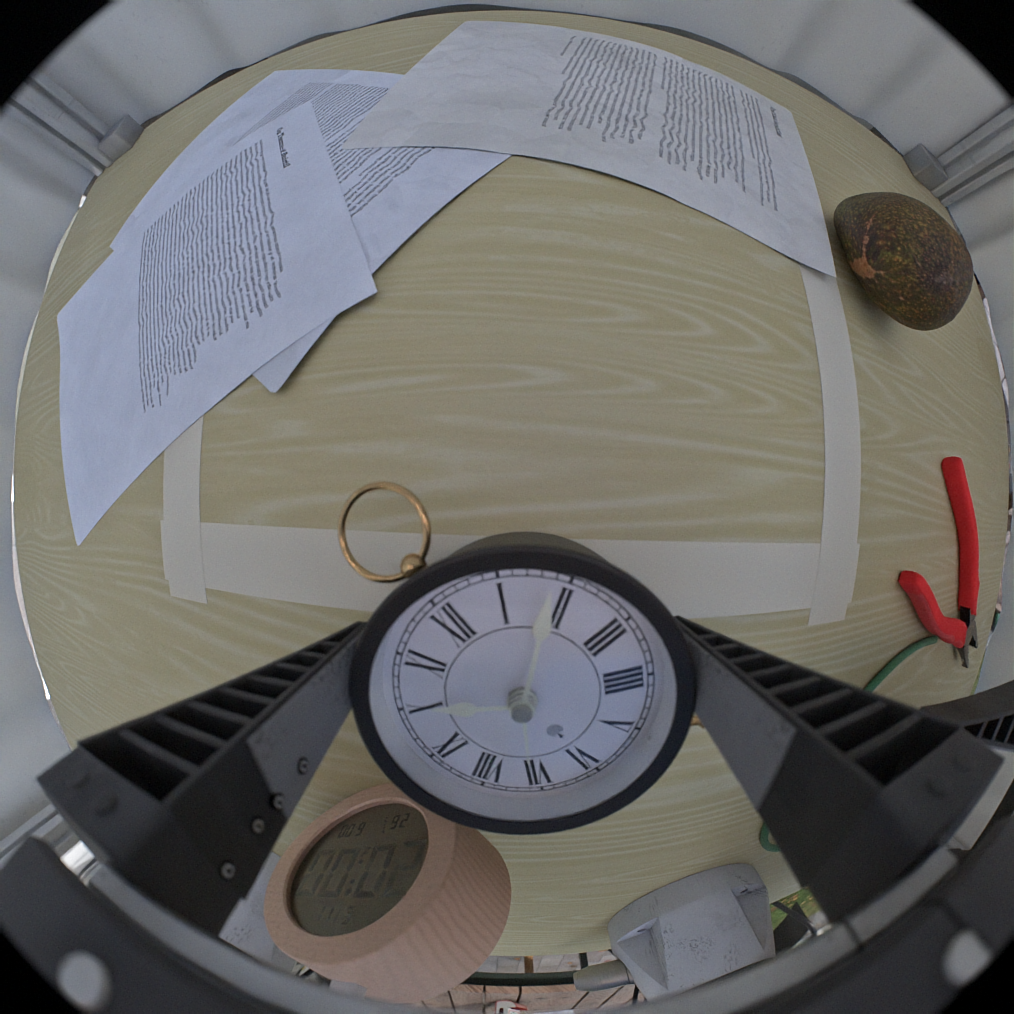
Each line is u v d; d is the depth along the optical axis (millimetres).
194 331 122
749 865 149
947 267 54
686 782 141
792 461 128
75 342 119
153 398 125
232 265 119
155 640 136
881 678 132
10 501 127
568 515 130
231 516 130
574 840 144
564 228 121
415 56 105
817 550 131
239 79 98
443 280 123
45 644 140
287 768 53
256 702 57
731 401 127
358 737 138
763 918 102
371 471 129
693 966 85
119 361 122
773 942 84
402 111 111
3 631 108
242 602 133
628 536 131
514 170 118
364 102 110
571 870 147
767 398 126
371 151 115
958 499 119
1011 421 119
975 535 114
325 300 119
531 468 129
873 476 129
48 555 133
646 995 85
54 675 143
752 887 128
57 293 113
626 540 131
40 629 139
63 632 138
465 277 123
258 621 134
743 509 130
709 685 77
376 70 106
